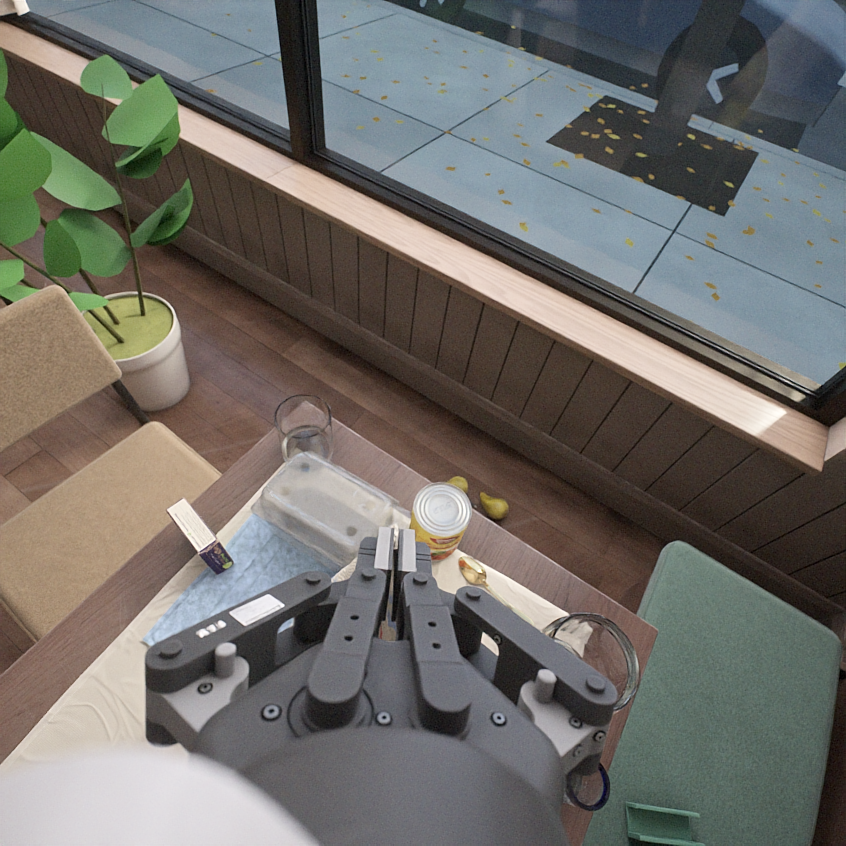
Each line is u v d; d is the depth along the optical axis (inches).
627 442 55.54
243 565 25.80
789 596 56.19
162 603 24.42
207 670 4.96
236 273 78.90
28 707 21.41
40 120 83.42
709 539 57.63
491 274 53.13
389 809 2.65
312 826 2.57
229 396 67.51
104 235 52.27
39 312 31.79
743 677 36.34
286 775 2.91
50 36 73.90
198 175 68.12
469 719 4.52
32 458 59.08
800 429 45.12
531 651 5.56
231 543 26.40
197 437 63.27
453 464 65.29
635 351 48.67
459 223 56.55
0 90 41.03
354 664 4.61
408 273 57.51
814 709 35.56
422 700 4.38
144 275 79.33
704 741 33.60
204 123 65.03
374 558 7.48
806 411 46.09
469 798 2.83
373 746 3.02
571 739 4.80
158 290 77.72
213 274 81.25
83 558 36.02
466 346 60.27
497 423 66.02
